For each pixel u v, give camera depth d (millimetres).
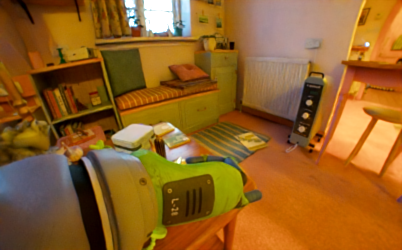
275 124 1665
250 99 1825
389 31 3064
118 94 1231
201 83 1396
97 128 961
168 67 1622
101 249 53
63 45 966
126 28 1103
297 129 1089
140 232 60
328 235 565
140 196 67
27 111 384
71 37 986
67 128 998
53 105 896
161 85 1652
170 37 1409
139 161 84
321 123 1306
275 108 1582
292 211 713
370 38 2041
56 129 939
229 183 116
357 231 550
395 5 1748
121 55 1165
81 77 1140
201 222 223
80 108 1042
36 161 56
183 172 100
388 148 1074
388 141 1171
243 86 1963
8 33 669
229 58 1695
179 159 366
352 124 1560
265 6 1340
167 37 1391
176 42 1549
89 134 827
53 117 942
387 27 1850
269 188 871
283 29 1298
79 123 1136
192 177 100
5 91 779
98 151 71
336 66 1052
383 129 1394
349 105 2209
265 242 593
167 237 203
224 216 230
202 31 1701
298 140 1109
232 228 344
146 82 1535
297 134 1102
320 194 780
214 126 1672
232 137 1442
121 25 1115
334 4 896
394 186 729
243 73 1890
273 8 1287
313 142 1282
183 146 426
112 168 63
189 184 96
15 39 715
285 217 689
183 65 1609
